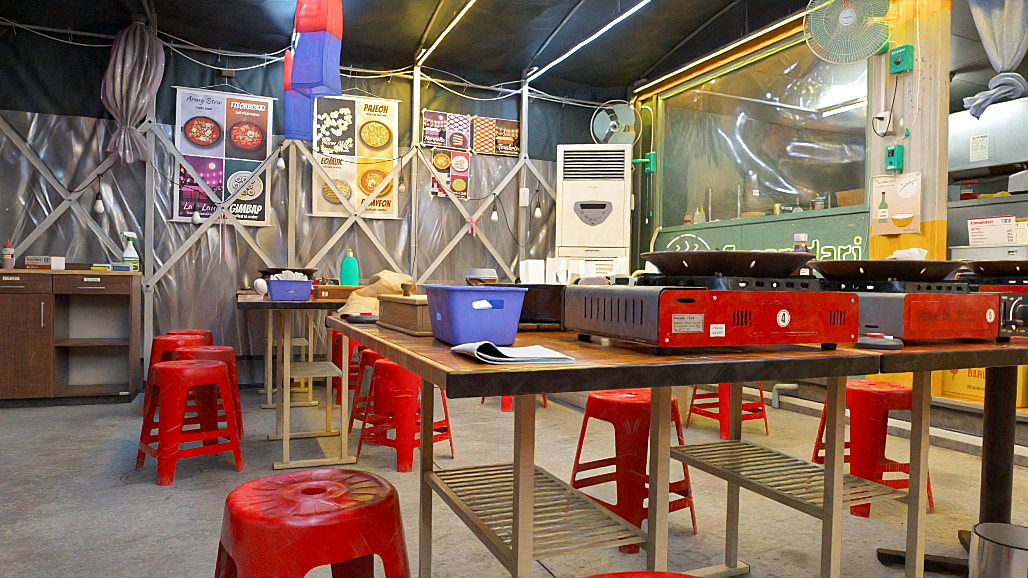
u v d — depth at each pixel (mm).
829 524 1240
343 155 5127
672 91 5616
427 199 6861
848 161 7174
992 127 5213
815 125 6804
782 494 1355
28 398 3975
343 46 5075
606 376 753
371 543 1053
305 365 3235
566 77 5834
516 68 5643
